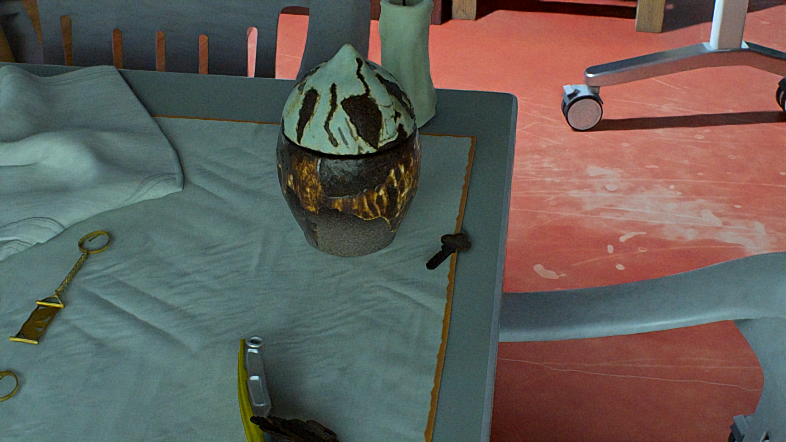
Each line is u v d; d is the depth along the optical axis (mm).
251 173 1145
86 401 895
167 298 993
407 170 1002
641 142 2673
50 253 1041
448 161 1164
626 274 2289
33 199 1082
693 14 3193
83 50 1647
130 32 1637
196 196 1114
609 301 1096
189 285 1007
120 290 1001
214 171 1148
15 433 868
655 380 2052
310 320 971
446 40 3064
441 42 3055
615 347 2120
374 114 974
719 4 2611
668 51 2675
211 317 973
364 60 990
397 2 1186
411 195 1022
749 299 1039
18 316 973
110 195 1078
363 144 973
